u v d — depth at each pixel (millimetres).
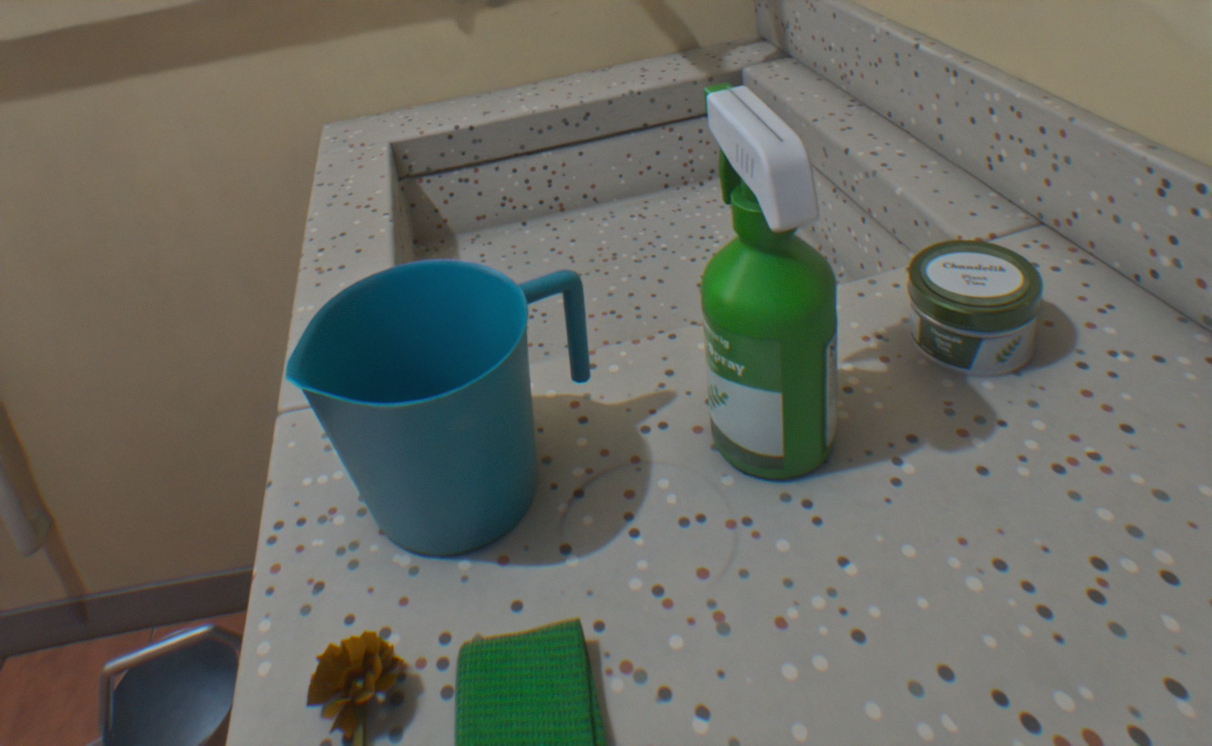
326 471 483
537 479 454
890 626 334
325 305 455
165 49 1016
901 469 411
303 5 1025
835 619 341
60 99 1014
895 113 783
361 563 414
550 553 403
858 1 864
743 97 427
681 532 402
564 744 302
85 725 1093
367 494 414
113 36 1003
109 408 1131
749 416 414
